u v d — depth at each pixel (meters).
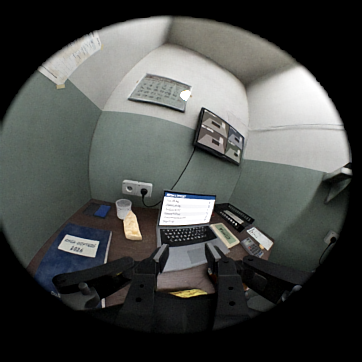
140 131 0.353
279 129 0.238
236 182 0.688
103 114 0.254
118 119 0.295
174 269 0.122
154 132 0.374
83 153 0.253
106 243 0.145
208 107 0.387
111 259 0.107
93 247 0.107
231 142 0.446
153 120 0.350
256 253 0.126
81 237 0.112
